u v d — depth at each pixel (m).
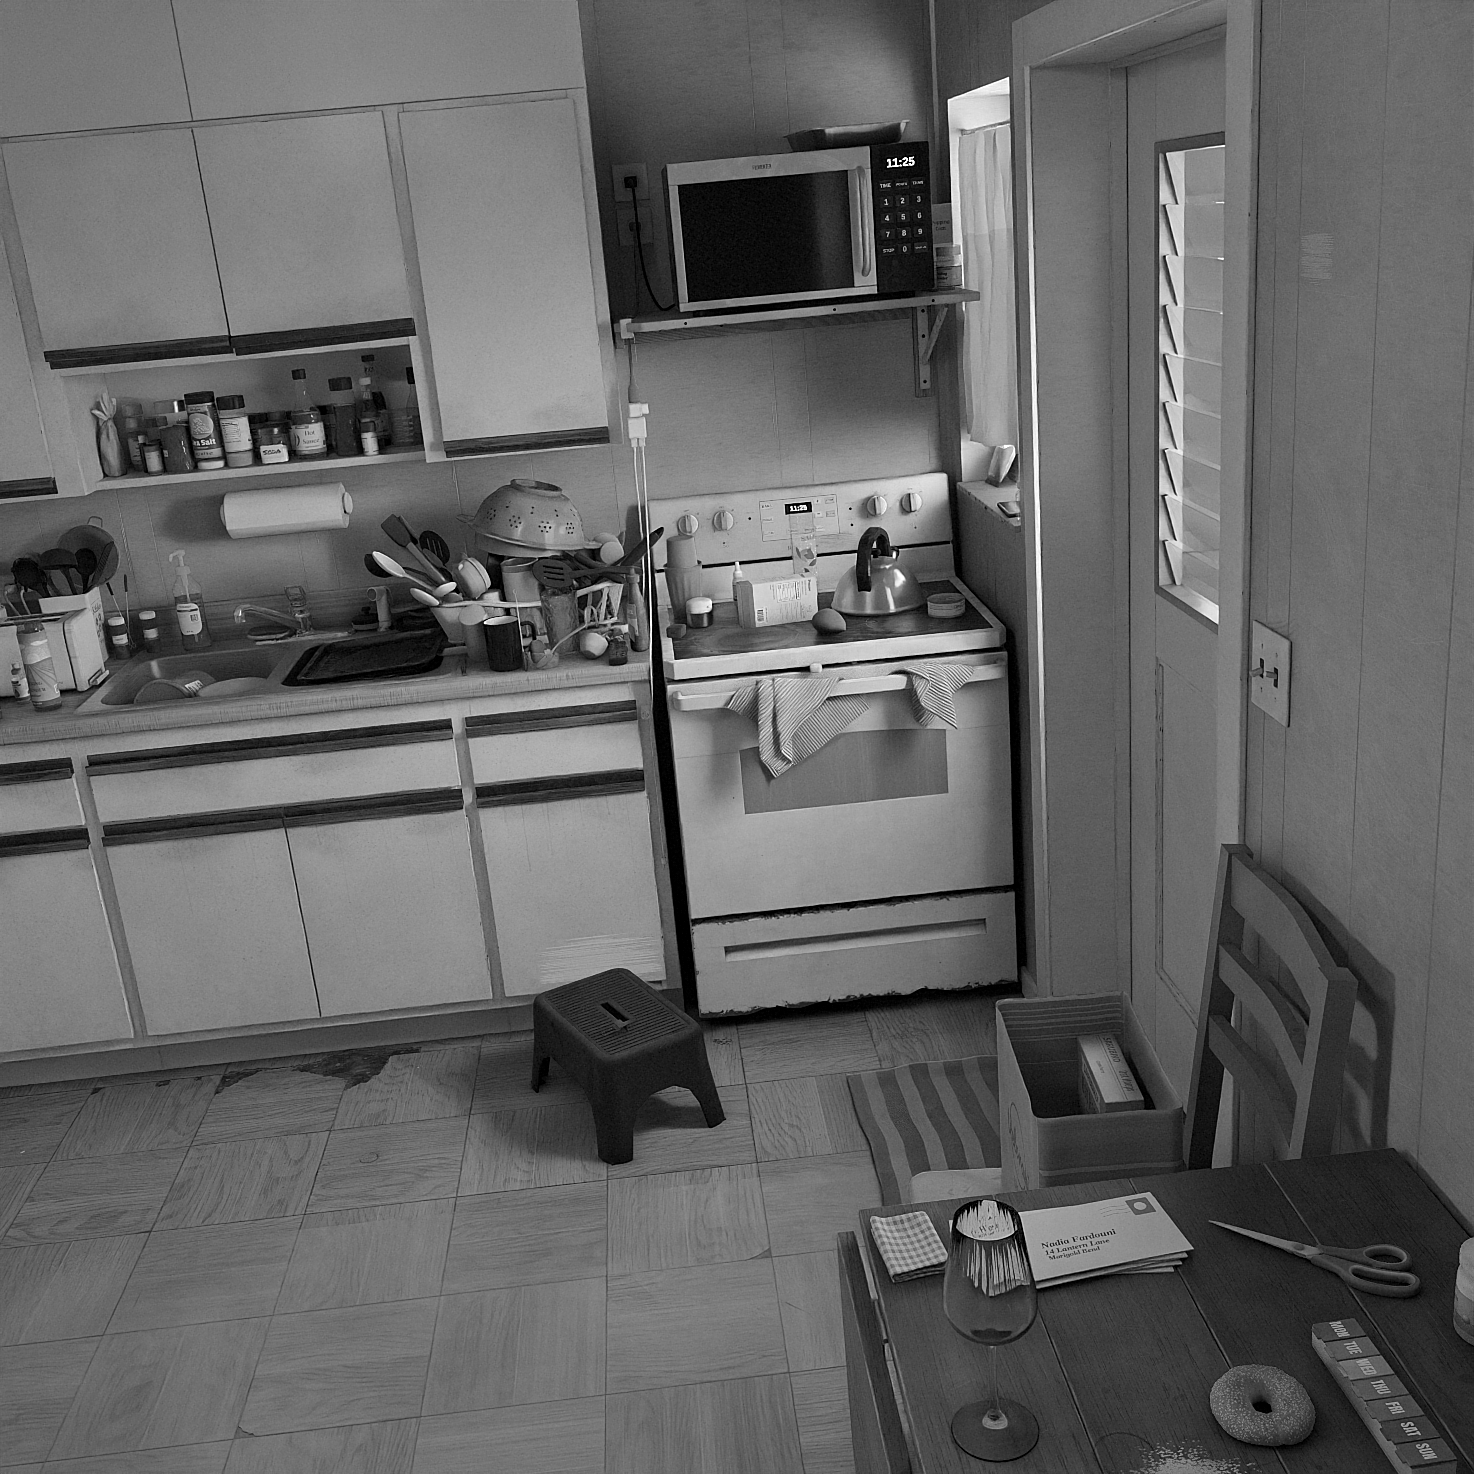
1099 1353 1.510
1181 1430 1.408
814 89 3.659
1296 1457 1.368
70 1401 2.666
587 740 3.456
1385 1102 1.824
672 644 3.533
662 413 3.866
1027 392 3.093
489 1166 3.230
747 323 3.794
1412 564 1.626
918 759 3.483
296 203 3.355
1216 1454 1.379
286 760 3.422
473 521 3.667
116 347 3.413
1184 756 2.991
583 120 3.362
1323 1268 1.598
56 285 3.373
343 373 3.776
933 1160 3.105
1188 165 3.021
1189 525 3.244
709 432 3.889
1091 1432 1.415
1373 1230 1.648
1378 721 1.741
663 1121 3.335
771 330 3.803
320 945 3.564
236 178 3.331
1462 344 1.484
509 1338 2.722
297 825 3.461
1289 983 2.081
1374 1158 1.766
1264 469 1.987
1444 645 1.577
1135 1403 1.444
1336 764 1.863
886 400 3.895
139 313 3.403
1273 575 1.993
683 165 3.266
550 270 3.434
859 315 3.807
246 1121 3.480
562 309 3.461
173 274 3.383
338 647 3.809
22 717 3.420
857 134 3.325
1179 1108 1.867
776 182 3.297
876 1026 3.641
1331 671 1.850
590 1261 2.905
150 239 3.358
